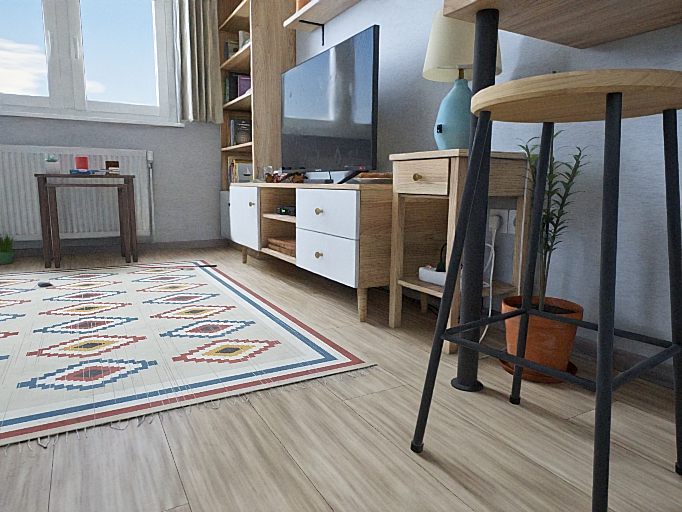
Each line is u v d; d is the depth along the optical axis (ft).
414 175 4.637
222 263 9.475
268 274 8.379
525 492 2.497
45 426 3.085
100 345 4.618
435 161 4.467
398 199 5.075
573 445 2.954
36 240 10.061
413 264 5.609
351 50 6.396
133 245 9.425
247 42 10.093
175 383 3.764
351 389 3.726
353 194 5.131
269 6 9.271
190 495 2.445
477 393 3.678
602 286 2.008
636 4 3.212
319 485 2.538
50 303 6.181
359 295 5.489
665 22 3.557
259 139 9.551
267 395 3.607
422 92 6.290
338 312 5.951
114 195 10.384
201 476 2.604
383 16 6.949
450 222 4.369
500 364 4.279
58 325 5.244
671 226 2.470
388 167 7.092
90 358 4.277
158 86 10.992
